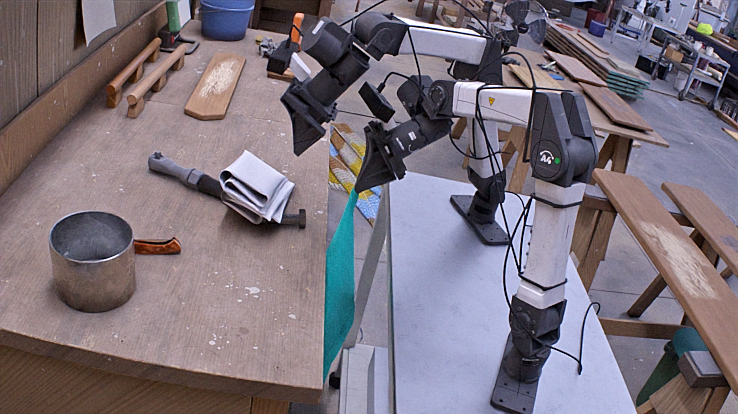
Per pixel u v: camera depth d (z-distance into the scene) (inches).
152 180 45.31
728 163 211.19
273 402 33.87
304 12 182.57
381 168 41.03
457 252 47.86
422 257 46.10
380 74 194.84
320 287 38.80
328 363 49.34
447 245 48.46
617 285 111.43
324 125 62.30
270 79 71.11
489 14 212.58
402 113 166.93
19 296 30.56
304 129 39.87
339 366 71.38
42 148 44.96
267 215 40.20
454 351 37.29
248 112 60.98
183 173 45.09
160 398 33.44
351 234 43.25
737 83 314.80
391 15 39.22
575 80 130.18
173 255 37.95
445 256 46.95
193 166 48.72
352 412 60.59
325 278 43.90
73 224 33.06
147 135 51.65
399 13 295.82
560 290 33.71
